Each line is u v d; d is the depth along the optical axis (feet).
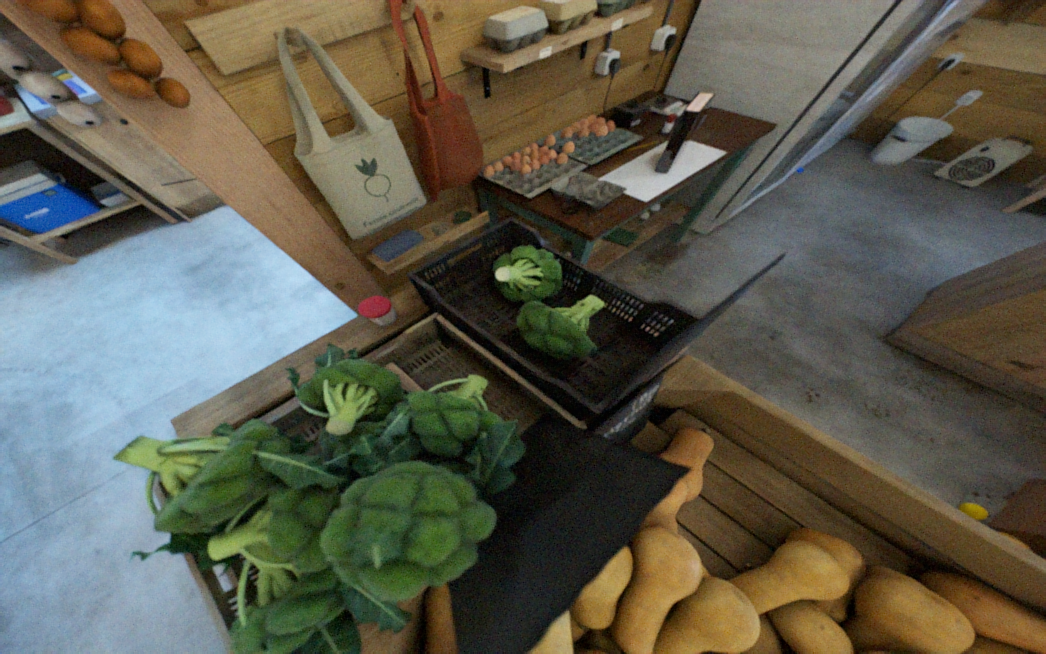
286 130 2.594
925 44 5.238
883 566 2.341
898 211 6.665
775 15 3.757
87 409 5.528
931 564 2.281
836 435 4.526
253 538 1.387
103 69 1.843
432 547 1.034
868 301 5.608
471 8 2.713
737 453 2.795
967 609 1.951
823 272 5.991
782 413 2.175
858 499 2.274
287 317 6.285
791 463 2.502
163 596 4.074
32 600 4.144
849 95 3.887
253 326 6.225
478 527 1.143
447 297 2.727
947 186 6.949
